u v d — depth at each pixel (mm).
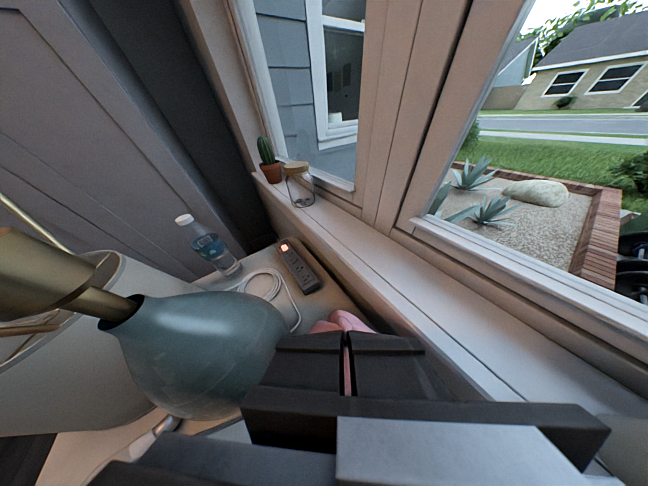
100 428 205
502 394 133
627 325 109
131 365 102
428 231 214
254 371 153
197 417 132
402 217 262
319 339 53
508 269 155
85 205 452
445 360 160
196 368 116
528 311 166
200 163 942
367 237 311
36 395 139
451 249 215
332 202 431
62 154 382
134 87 491
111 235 530
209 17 408
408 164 204
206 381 121
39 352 134
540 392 131
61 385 149
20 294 57
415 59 147
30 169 364
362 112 228
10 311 57
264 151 505
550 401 127
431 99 152
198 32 451
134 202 517
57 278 65
